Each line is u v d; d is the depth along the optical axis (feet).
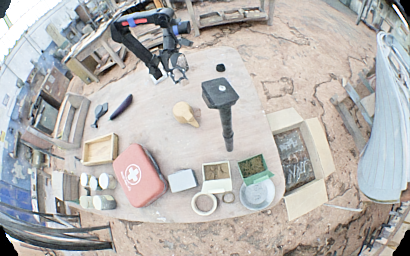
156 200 1.776
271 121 2.306
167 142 2.104
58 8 5.780
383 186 0.667
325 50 5.322
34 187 2.254
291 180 2.006
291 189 1.950
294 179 1.999
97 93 3.047
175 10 9.716
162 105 2.393
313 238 2.543
